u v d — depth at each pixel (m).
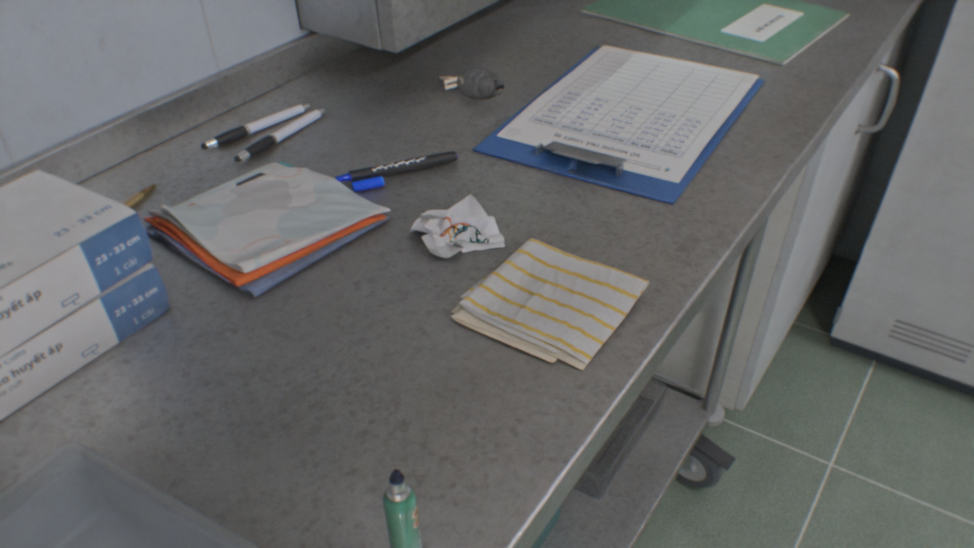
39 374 0.567
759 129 0.905
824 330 1.942
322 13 0.959
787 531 1.499
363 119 0.915
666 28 1.126
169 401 0.571
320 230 0.714
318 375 0.592
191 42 0.868
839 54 1.075
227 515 0.497
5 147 0.738
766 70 1.032
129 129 0.824
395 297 0.664
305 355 0.609
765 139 0.887
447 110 0.936
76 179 0.794
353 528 0.491
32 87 0.737
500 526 0.493
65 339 0.574
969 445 1.664
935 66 1.390
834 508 1.540
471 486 0.515
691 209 0.775
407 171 0.821
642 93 0.969
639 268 0.699
